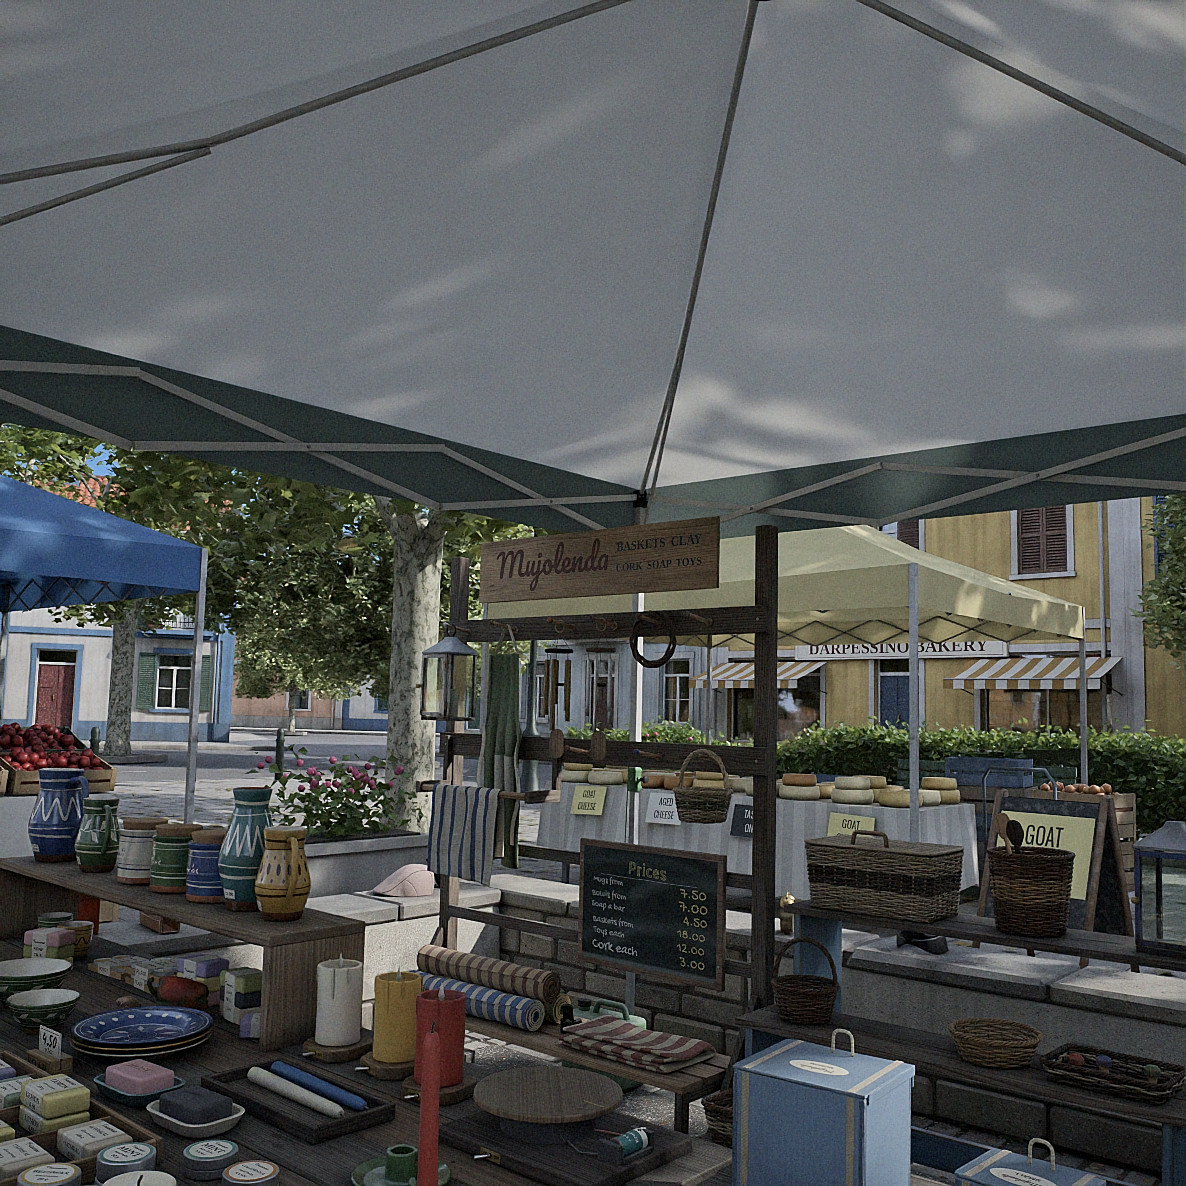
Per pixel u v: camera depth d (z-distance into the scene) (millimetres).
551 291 2879
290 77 2039
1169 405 2988
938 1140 2949
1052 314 2743
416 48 2141
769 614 3249
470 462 3575
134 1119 1431
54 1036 1590
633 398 3536
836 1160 1114
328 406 3181
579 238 2728
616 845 3524
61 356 2625
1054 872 2673
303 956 1791
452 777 4082
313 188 2338
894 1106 1162
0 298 2423
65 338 2618
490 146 2382
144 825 2194
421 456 3457
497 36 2144
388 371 3031
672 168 2651
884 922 2884
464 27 2080
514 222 2592
